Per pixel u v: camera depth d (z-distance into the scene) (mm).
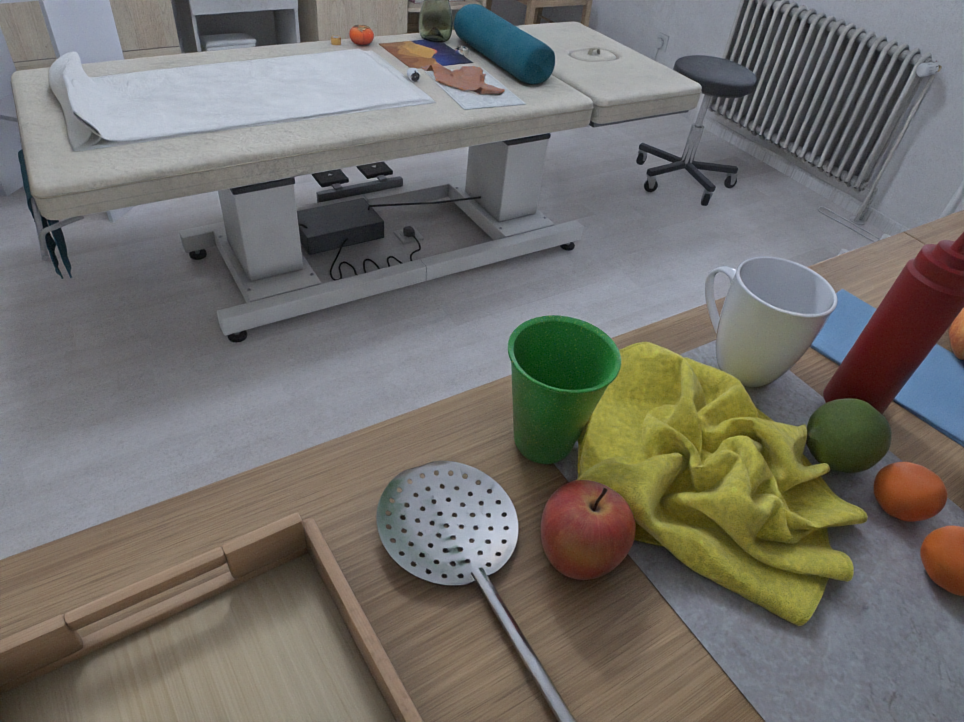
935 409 626
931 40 2449
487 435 550
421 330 2024
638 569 470
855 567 487
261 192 1790
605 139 3233
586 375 518
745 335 576
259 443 1641
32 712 355
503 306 2154
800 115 2891
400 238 2372
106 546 441
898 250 860
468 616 432
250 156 1472
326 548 420
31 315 1899
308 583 429
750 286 624
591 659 419
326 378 1832
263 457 1611
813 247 2656
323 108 1666
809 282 599
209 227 2156
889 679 425
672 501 499
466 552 465
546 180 2843
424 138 1684
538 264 2356
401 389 1830
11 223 2228
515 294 2209
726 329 596
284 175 1543
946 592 478
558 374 533
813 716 403
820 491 530
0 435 1575
